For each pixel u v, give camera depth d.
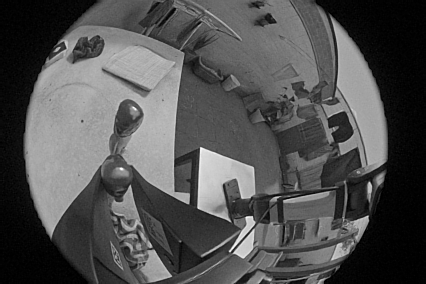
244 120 2.457
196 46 1.411
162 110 0.204
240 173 0.440
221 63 1.944
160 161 0.174
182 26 1.129
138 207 0.060
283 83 2.289
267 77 2.199
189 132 1.318
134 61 0.166
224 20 1.041
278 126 3.857
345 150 3.121
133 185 0.063
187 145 1.244
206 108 1.670
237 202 0.338
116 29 0.143
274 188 2.663
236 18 0.978
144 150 0.162
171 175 0.179
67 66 0.058
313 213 0.133
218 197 0.329
